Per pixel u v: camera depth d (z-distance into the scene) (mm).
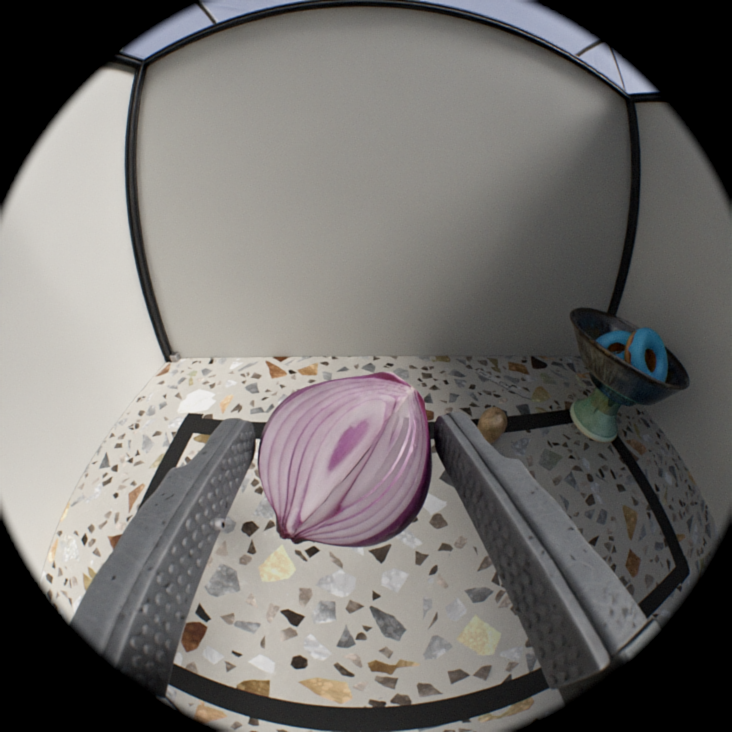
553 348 533
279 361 518
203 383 452
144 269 392
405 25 174
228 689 73
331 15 156
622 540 171
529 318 492
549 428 357
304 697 84
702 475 159
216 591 166
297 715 64
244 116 274
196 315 473
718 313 150
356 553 223
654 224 274
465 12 127
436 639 140
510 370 495
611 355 233
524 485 54
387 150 328
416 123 300
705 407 186
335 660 124
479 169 339
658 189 222
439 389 448
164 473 277
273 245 410
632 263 375
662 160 170
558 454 312
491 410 331
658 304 316
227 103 253
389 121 299
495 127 290
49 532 111
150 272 410
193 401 407
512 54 185
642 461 261
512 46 171
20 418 118
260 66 217
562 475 281
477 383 461
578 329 291
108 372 327
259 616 154
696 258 182
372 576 202
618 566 145
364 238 410
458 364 513
